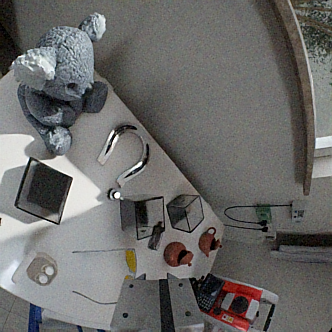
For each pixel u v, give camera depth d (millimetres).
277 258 884
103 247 288
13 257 150
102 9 298
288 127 332
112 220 313
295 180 443
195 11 239
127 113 368
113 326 85
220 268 1283
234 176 630
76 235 252
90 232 274
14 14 336
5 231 151
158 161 425
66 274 217
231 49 276
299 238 733
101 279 267
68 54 116
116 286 288
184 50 335
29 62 83
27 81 103
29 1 275
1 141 163
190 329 88
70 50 116
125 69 467
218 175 684
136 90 526
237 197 745
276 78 263
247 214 833
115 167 334
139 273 338
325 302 387
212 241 547
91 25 131
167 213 430
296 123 306
